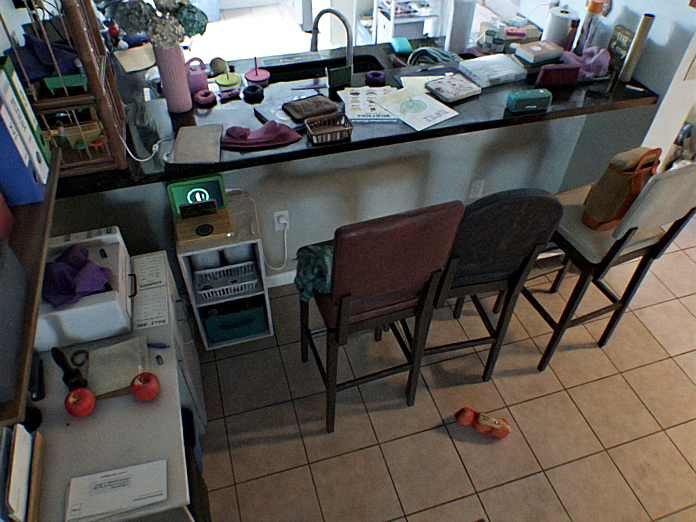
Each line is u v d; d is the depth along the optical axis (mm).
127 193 2161
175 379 1539
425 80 2207
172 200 2096
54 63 1526
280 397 2334
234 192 2316
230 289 2328
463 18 2618
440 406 2311
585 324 2642
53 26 2188
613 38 2263
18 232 1253
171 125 1942
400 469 2108
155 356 1559
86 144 1660
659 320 2663
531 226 1623
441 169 2580
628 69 2200
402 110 2026
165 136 1888
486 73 2252
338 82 2161
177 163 1767
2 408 922
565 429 2235
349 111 2021
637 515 1980
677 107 2207
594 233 1990
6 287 1012
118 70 2604
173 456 1373
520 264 1824
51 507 1274
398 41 2794
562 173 2861
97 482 1312
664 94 2138
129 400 1488
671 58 2069
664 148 2372
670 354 2514
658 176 1598
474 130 1999
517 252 1724
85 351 1592
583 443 2190
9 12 2207
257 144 1845
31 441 1345
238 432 2214
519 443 2190
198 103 2060
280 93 2123
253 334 2557
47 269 1654
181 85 1937
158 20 1701
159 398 1494
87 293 1558
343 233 1331
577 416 2279
